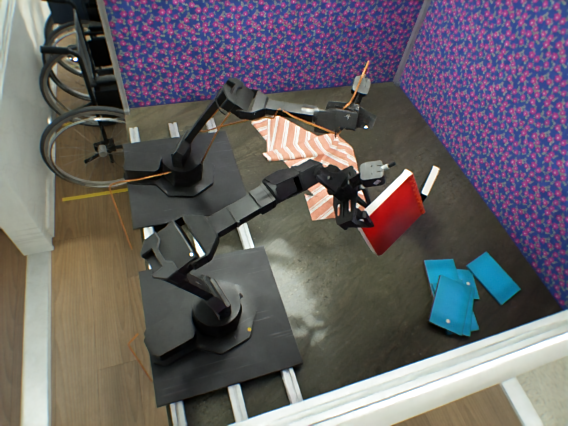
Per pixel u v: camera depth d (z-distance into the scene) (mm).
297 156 1528
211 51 1503
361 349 1132
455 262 1350
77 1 2351
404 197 957
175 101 1633
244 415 967
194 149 1342
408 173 923
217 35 1459
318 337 1137
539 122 1249
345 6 1525
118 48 1381
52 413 1697
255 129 1609
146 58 1443
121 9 1280
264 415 319
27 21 2478
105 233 2246
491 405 1953
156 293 1115
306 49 1629
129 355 1880
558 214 1246
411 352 1145
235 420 975
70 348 1863
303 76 1737
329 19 1550
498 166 1439
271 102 1083
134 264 2158
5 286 1994
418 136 1713
